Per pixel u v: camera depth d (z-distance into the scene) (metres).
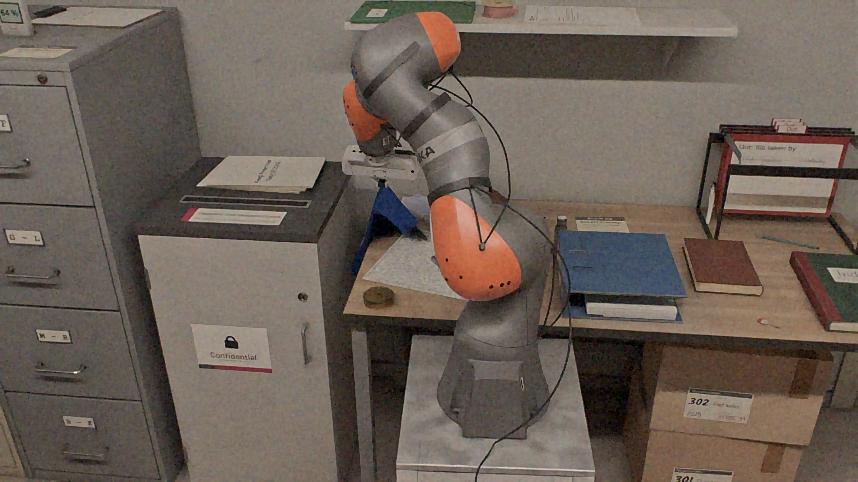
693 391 2.090
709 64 2.192
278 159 2.265
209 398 2.192
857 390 2.641
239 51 2.338
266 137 2.465
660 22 1.967
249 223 1.938
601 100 2.279
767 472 2.204
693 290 1.958
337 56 2.309
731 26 1.921
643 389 2.334
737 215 2.329
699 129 2.286
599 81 2.252
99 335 2.114
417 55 1.424
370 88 1.426
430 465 1.470
